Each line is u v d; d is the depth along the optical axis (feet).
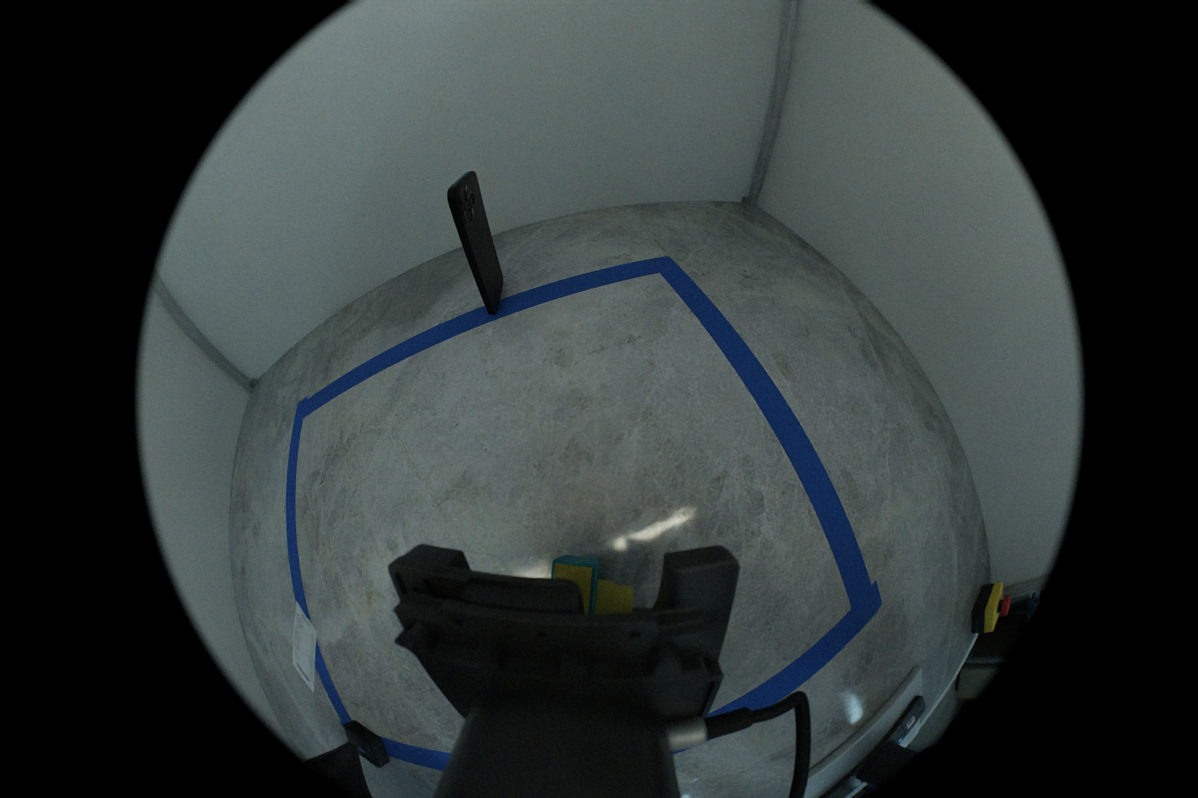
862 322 1.002
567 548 0.590
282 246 0.551
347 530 0.552
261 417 0.741
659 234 1.267
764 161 1.272
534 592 0.176
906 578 0.417
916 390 0.798
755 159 1.305
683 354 0.865
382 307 1.069
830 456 0.679
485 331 0.930
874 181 0.672
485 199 1.116
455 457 0.698
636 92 0.806
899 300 0.896
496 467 0.688
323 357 0.929
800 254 1.277
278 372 0.913
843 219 1.026
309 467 0.640
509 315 0.966
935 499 0.531
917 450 0.651
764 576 0.531
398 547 0.555
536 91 0.687
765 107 0.898
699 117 0.988
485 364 0.856
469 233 0.658
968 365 0.528
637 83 0.754
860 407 0.761
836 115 0.576
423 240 1.131
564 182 1.209
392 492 0.634
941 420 0.706
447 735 0.248
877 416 0.739
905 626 0.314
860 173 0.723
